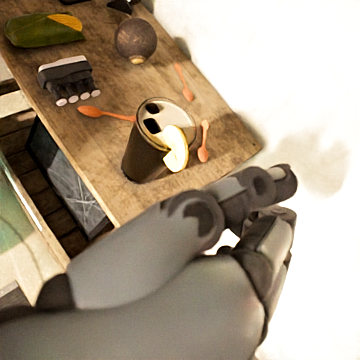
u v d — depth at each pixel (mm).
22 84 459
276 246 109
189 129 390
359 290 618
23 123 1165
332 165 549
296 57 509
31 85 464
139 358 66
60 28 486
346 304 660
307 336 811
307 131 556
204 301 78
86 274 75
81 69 483
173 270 82
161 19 691
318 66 489
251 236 111
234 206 106
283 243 114
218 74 644
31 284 967
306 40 483
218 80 651
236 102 642
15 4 532
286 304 818
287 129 584
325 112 516
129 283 74
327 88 495
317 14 449
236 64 602
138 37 520
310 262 690
